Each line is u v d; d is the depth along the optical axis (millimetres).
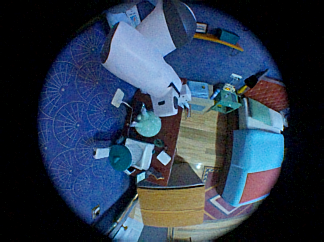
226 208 893
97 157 265
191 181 676
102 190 403
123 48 61
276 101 607
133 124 297
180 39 95
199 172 1252
